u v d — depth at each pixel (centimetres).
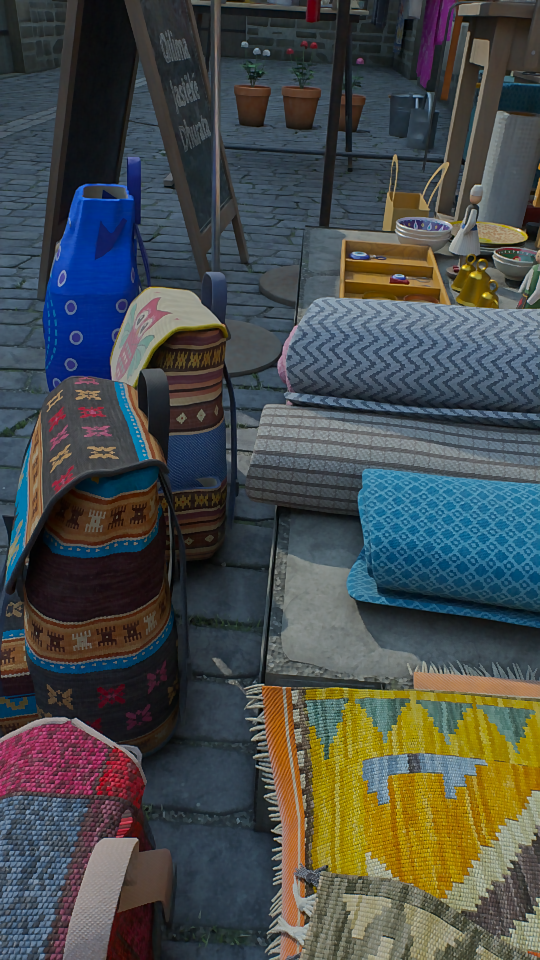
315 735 52.0
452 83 679.1
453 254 158.3
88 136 182.8
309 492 68.9
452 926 38.6
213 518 93.3
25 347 165.5
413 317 69.2
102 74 177.7
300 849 47.9
